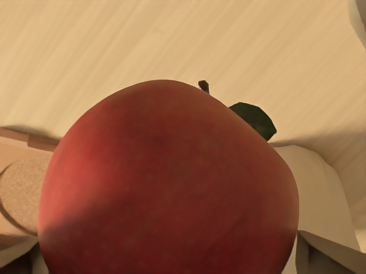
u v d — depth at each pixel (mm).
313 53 276
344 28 268
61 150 142
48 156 309
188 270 126
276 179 140
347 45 273
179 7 264
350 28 268
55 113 301
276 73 284
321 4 261
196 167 129
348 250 135
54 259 137
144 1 263
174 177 128
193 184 128
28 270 143
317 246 140
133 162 129
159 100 138
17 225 344
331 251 135
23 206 334
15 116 302
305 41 273
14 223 343
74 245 131
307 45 274
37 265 151
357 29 190
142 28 271
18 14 267
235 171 133
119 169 129
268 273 139
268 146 145
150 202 126
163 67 283
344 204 293
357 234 349
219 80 287
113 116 137
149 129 133
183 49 277
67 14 267
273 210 137
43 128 307
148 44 276
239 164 134
